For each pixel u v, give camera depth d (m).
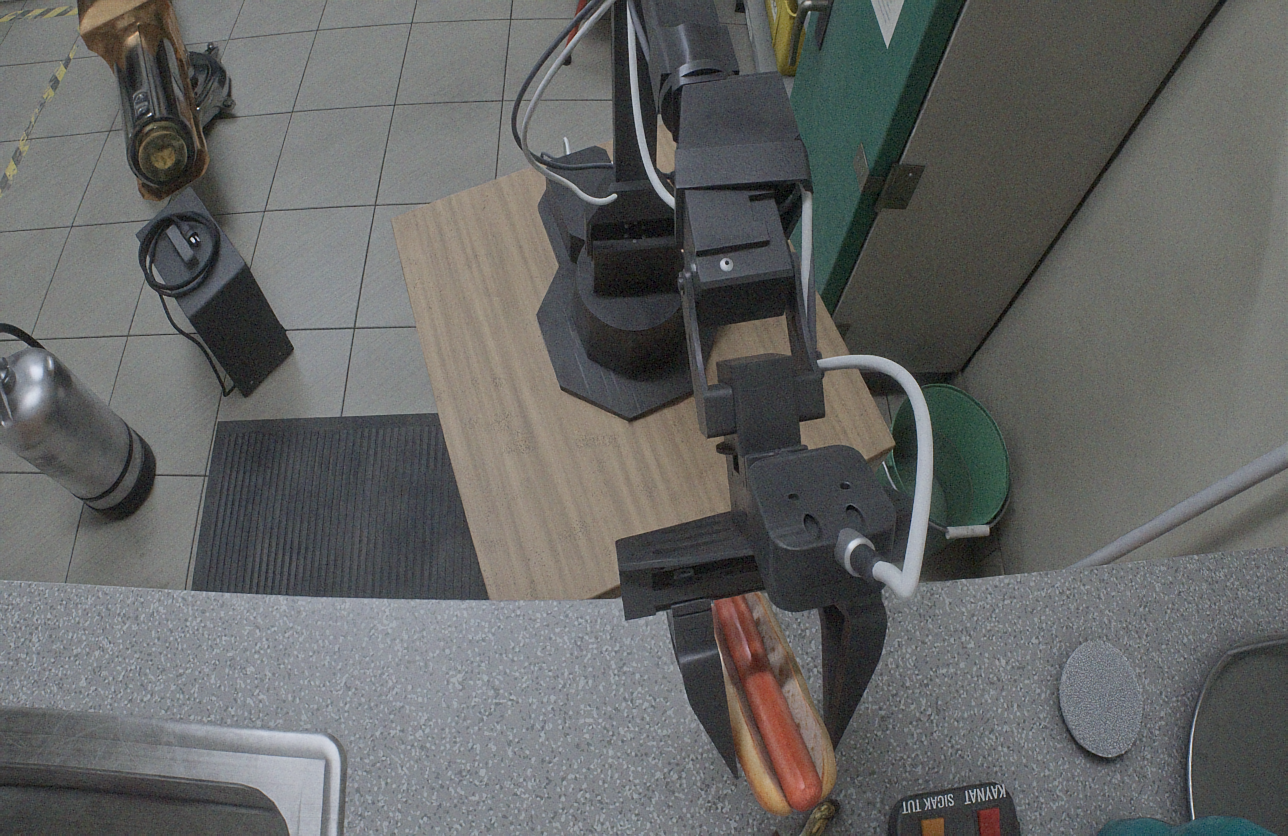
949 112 0.976
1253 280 0.779
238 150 1.896
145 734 0.475
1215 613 0.560
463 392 0.779
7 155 1.873
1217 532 0.841
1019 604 0.559
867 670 0.331
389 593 1.423
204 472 1.503
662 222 0.708
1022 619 0.554
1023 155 1.040
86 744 0.468
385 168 1.881
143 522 1.444
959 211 1.150
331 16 2.145
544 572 0.704
